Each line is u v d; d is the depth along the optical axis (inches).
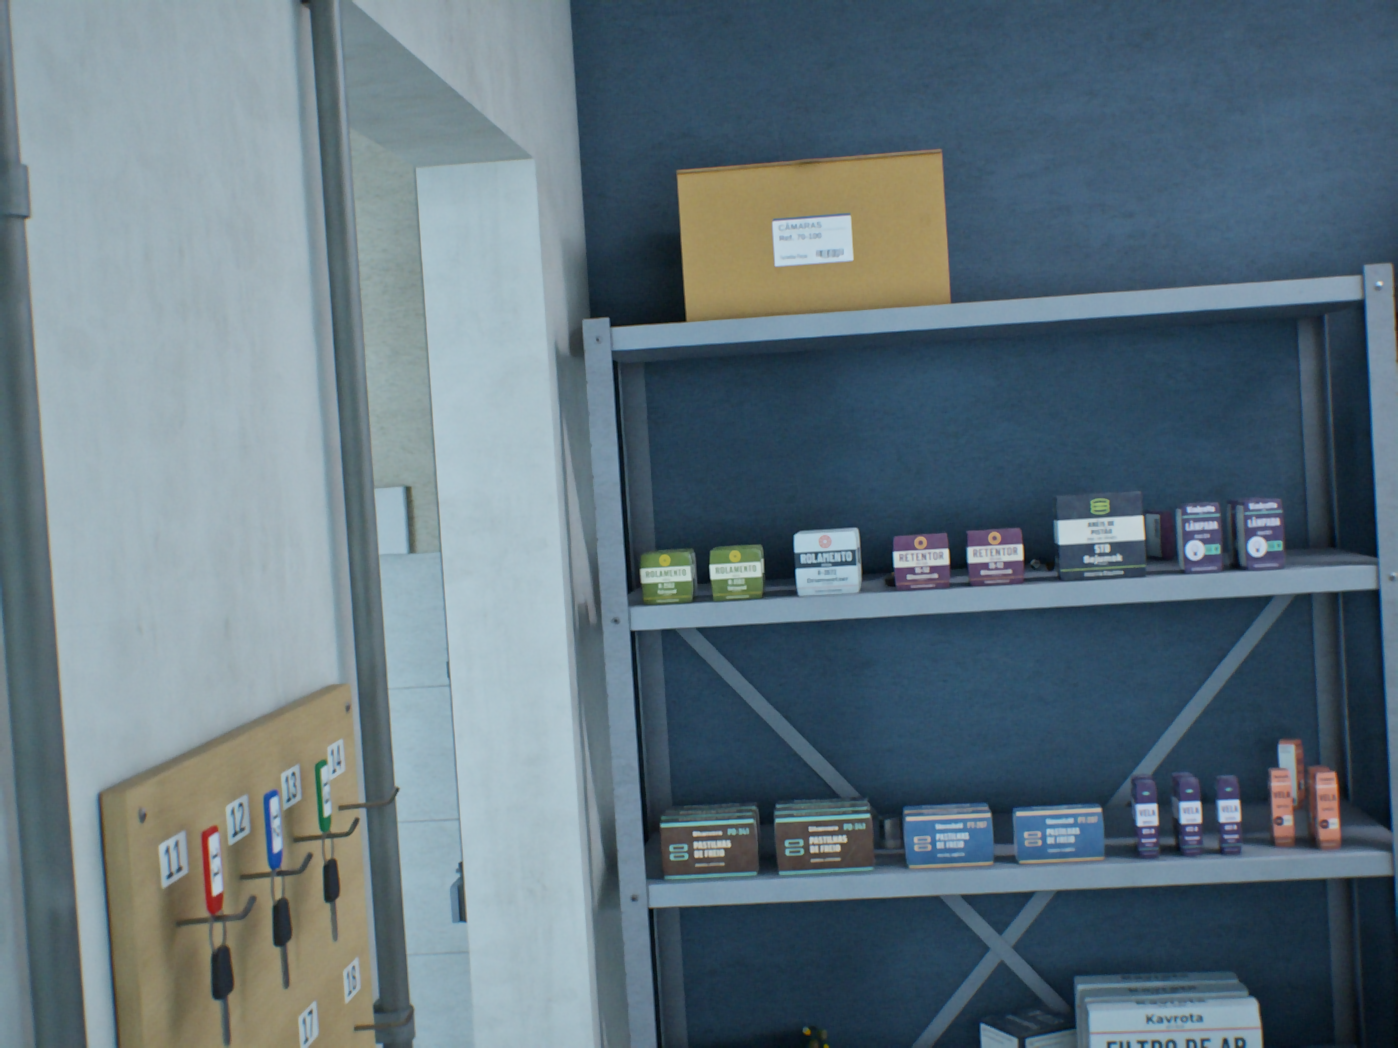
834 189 104.30
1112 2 115.52
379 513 119.57
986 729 117.88
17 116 34.61
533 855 102.43
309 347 56.95
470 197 101.28
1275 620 116.21
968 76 116.38
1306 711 116.29
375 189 119.57
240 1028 45.20
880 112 116.88
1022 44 116.04
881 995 119.06
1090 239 116.18
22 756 34.57
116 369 41.94
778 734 118.92
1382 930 116.45
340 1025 53.39
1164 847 105.30
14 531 34.39
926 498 117.60
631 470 118.83
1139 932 117.63
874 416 117.65
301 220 56.92
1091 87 115.82
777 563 118.50
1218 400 115.96
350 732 56.21
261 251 52.85
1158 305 100.68
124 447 42.13
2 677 35.54
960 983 118.63
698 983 119.95
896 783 118.45
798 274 104.71
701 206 105.15
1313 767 103.85
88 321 40.56
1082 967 117.99
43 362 38.18
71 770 38.34
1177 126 115.50
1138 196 115.85
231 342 49.82
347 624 59.26
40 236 38.40
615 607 103.44
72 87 40.47
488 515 101.88
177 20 47.20
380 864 58.30
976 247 116.75
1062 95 115.97
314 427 56.96
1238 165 115.31
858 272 104.34
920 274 103.97
